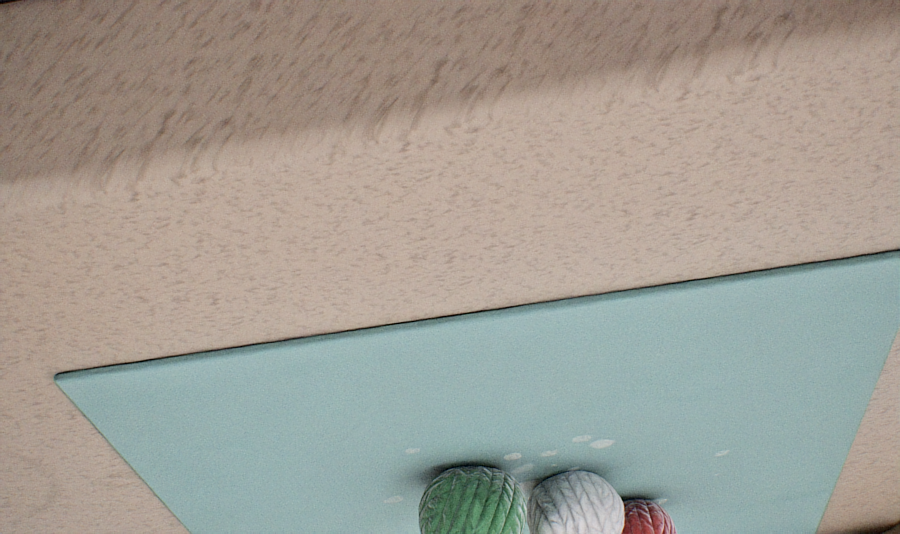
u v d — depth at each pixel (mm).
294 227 246
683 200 254
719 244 270
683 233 265
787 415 349
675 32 223
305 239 250
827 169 250
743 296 287
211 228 243
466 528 342
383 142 227
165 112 231
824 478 396
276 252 253
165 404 299
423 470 352
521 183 242
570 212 253
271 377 294
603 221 257
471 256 263
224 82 231
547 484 364
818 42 220
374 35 231
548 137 231
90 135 231
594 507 355
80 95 234
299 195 237
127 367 284
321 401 308
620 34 225
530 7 229
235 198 236
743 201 257
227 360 284
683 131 234
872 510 436
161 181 229
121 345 278
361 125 226
